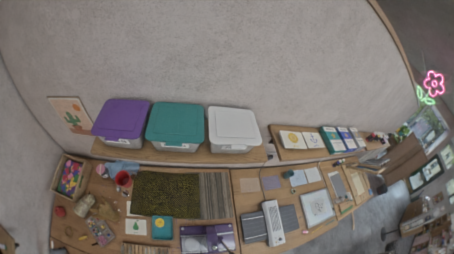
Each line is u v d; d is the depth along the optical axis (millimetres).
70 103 400
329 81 515
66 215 450
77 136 580
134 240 574
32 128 350
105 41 285
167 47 353
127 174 771
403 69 439
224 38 359
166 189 844
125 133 368
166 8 268
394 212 1991
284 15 312
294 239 813
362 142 766
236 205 919
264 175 1128
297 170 1236
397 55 373
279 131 685
